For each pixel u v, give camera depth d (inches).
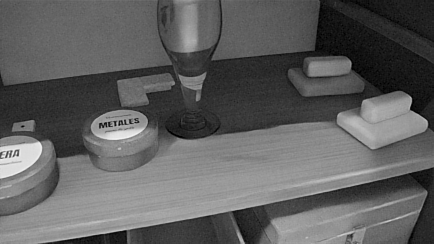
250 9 23.78
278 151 14.95
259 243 17.22
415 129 15.41
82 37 22.03
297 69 19.97
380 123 15.43
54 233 11.67
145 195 12.86
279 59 22.75
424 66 16.29
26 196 11.88
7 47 21.12
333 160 14.42
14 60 21.60
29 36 21.17
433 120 16.20
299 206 16.07
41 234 11.57
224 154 14.81
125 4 21.73
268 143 15.41
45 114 17.47
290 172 13.85
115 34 22.46
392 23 17.55
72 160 14.49
